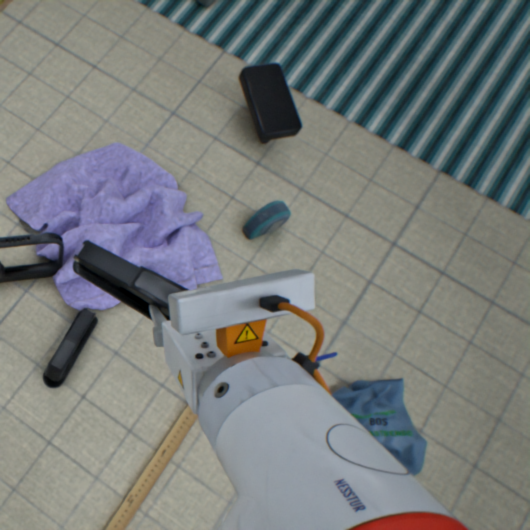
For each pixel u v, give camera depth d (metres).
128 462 0.786
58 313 0.851
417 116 0.955
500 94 0.969
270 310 0.290
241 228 0.894
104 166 0.910
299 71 0.983
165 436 0.796
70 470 0.782
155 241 0.841
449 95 0.968
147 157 0.894
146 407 0.809
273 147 0.938
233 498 0.771
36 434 0.797
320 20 1.017
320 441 0.235
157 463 0.778
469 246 0.884
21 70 0.985
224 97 0.968
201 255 0.870
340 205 0.906
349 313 0.851
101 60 0.991
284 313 0.307
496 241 0.887
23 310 0.853
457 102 0.964
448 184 0.917
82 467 0.784
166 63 0.989
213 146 0.939
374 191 0.913
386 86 0.974
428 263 0.876
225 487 0.776
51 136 0.945
